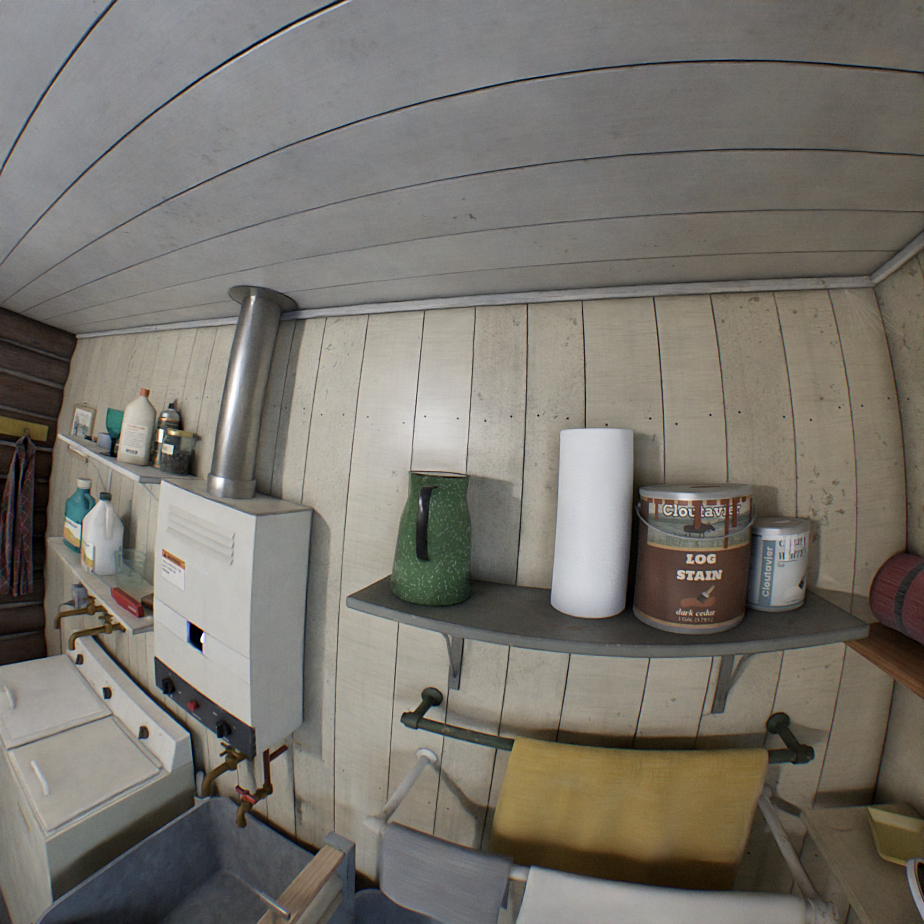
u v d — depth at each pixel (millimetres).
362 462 753
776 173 334
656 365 614
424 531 477
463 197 471
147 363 1175
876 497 382
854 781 202
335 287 781
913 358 374
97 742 483
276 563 626
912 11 117
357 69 293
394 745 516
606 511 469
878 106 203
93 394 1307
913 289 370
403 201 487
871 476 398
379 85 311
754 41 204
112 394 1230
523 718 475
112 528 860
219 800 490
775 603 337
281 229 566
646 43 237
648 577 409
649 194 419
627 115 313
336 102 330
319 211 517
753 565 386
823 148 277
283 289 808
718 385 562
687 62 245
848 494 409
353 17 243
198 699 506
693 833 227
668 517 411
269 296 831
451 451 697
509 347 723
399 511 692
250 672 501
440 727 439
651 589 397
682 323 617
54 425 1404
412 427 740
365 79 304
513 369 707
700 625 332
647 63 258
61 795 295
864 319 475
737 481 501
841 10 147
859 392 449
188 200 486
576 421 635
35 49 204
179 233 579
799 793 234
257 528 599
